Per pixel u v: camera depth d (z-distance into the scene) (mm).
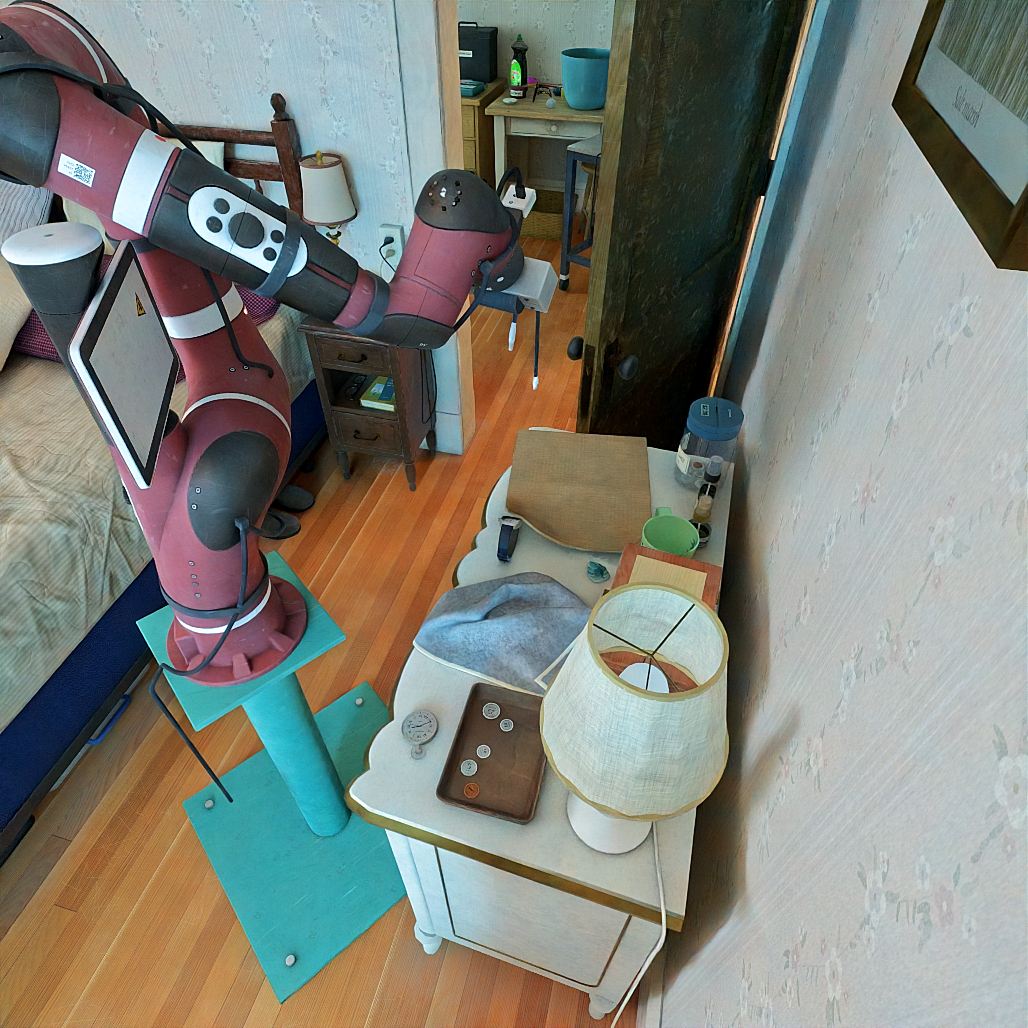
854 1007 447
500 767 841
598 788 586
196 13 1732
